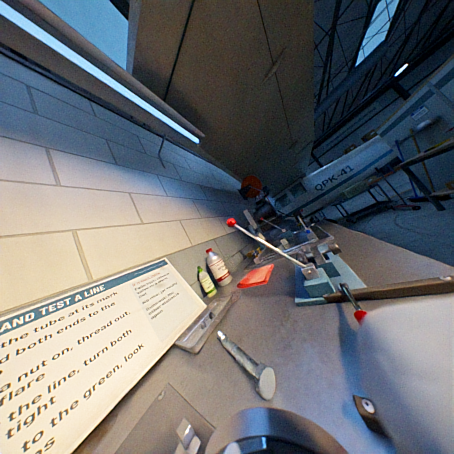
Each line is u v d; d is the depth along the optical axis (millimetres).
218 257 600
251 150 1335
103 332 257
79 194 410
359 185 2494
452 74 1119
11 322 219
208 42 524
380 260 190
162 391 171
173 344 299
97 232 395
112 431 159
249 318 237
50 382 186
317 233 523
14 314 228
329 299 167
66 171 414
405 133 1763
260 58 662
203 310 356
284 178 2801
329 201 3222
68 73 375
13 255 264
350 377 94
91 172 474
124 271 397
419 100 1424
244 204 1785
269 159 1691
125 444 129
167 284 414
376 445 65
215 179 1441
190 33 481
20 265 264
